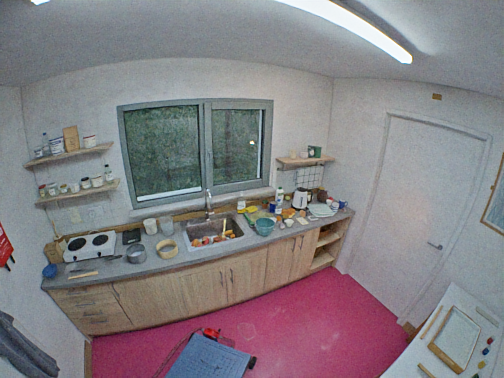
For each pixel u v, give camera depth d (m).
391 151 1.652
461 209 1.089
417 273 1.510
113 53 0.910
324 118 2.179
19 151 0.896
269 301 2.092
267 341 1.645
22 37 0.291
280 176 2.236
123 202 1.606
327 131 2.277
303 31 0.781
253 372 1.356
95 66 1.063
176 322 1.779
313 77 1.895
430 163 1.307
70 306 1.132
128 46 0.857
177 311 1.639
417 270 1.511
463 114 0.900
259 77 1.676
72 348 1.008
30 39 0.338
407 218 1.599
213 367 1.255
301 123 2.076
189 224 1.830
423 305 1.376
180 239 1.634
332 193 2.433
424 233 1.439
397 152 1.594
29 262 0.885
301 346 1.579
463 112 0.895
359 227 2.098
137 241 1.541
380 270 1.941
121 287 1.291
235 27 0.783
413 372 0.603
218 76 1.528
